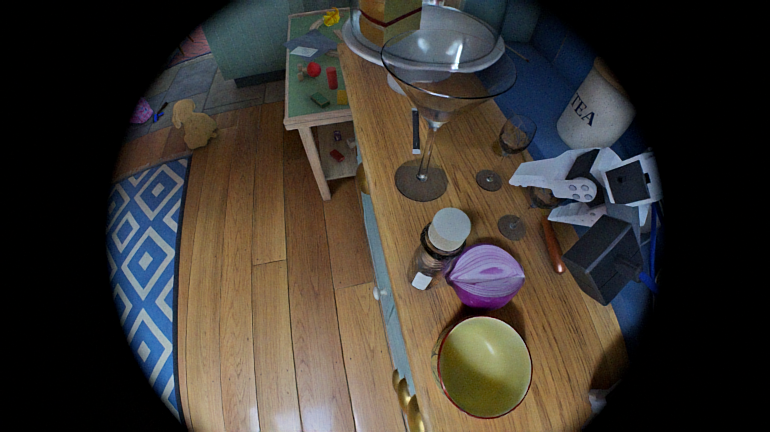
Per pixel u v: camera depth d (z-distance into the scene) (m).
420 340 0.257
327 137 1.361
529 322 0.267
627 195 0.137
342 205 1.361
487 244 0.244
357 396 0.958
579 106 0.317
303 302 1.123
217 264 1.190
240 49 1.540
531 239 0.314
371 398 0.956
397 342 0.611
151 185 1.399
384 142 0.383
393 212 0.327
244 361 0.998
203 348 1.010
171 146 1.558
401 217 0.324
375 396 0.960
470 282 0.243
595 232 0.139
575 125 0.335
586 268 0.130
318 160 1.088
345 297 1.138
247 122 1.655
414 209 0.330
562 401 0.228
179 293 1.115
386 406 0.944
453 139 0.390
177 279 1.140
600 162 0.160
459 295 0.246
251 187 1.403
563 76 0.465
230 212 1.326
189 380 0.943
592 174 0.166
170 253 1.200
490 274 0.247
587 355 0.249
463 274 0.248
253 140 1.574
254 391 0.947
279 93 1.806
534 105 0.408
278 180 1.428
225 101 1.771
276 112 1.702
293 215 1.325
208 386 0.941
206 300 1.107
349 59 0.493
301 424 0.904
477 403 0.213
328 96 0.925
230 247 1.233
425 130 0.398
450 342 0.249
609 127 0.298
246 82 1.822
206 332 1.042
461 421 0.223
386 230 0.315
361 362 1.018
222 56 1.540
